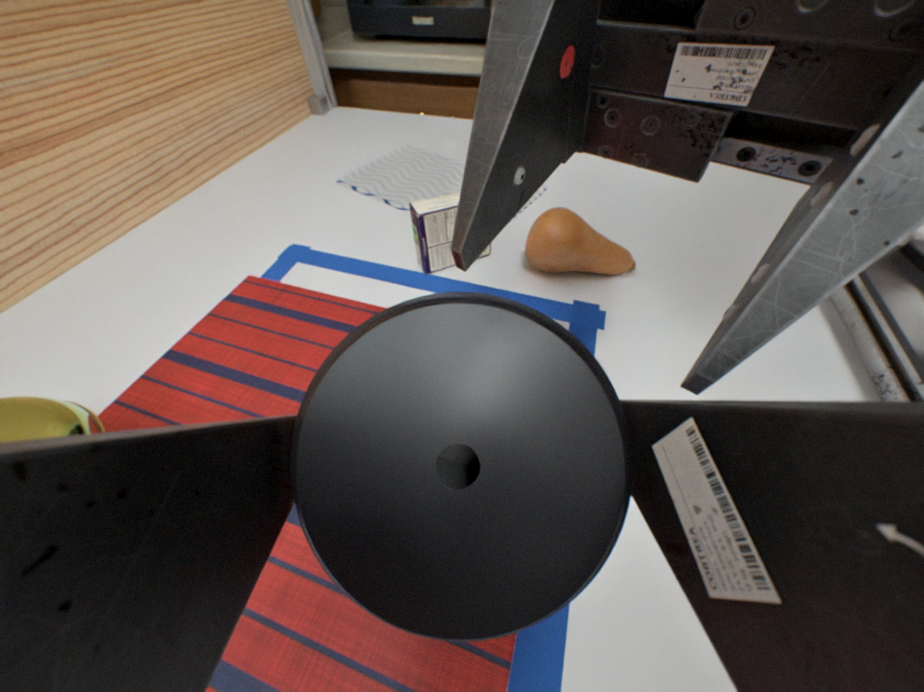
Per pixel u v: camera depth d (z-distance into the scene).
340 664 0.176
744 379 0.280
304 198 0.474
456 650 0.179
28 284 0.359
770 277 0.076
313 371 0.291
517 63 0.101
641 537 0.211
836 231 0.069
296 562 0.205
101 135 0.386
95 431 0.190
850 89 0.091
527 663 0.177
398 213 0.446
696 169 0.130
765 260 0.096
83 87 0.363
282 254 0.396
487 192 0.116
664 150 0.132
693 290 0.346
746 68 0.101
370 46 0.832
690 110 0.116
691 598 0.059
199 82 0.469
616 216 0.432
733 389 0.275
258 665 0.177
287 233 0.422
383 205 0.459
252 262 0.388
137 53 0.399
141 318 0.336
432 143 0.580
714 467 0.052
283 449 0.078
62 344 0.317
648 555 0.205
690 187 0.473
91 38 0.360
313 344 0.309
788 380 0.279
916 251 0.293
